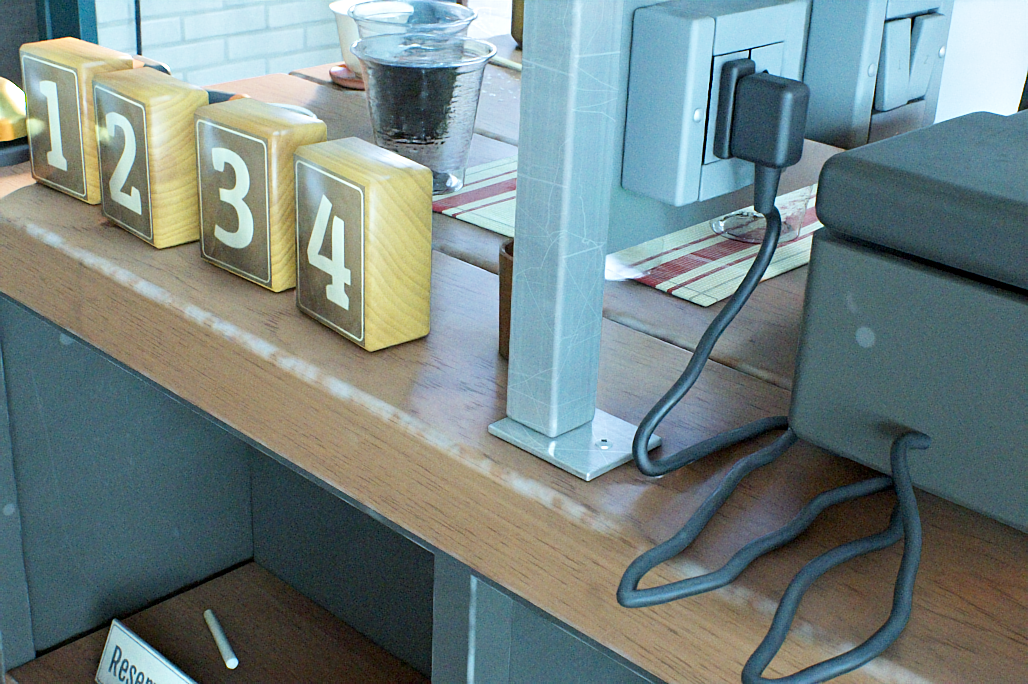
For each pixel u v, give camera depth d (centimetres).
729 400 68.4
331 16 381.3
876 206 57.1
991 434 56.1
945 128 63.2
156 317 78.3
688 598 55.3
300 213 73.3
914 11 70.3
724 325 61.9
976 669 49.7
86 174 89.2
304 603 127.7
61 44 90.8
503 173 99.1
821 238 59.5
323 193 71.1
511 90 121.5
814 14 69.6
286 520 127.9
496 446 63.2
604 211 60.5
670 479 61.1
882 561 55.9
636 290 80.9
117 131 83.4
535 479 60.7
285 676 118.1
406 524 67.0
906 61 70.7
